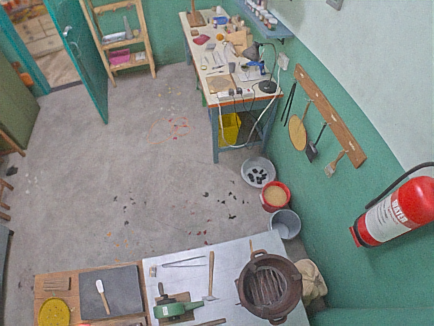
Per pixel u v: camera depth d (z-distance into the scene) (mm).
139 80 2880
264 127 1936
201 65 1750
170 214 1876
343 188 1102
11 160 2199
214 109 1565
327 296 1412
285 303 888
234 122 2159
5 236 1585
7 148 2173
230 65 1670
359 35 750
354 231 817
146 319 985
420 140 606
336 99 1012
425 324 509
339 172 1115
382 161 800
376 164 838
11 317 1333
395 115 690
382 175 813
